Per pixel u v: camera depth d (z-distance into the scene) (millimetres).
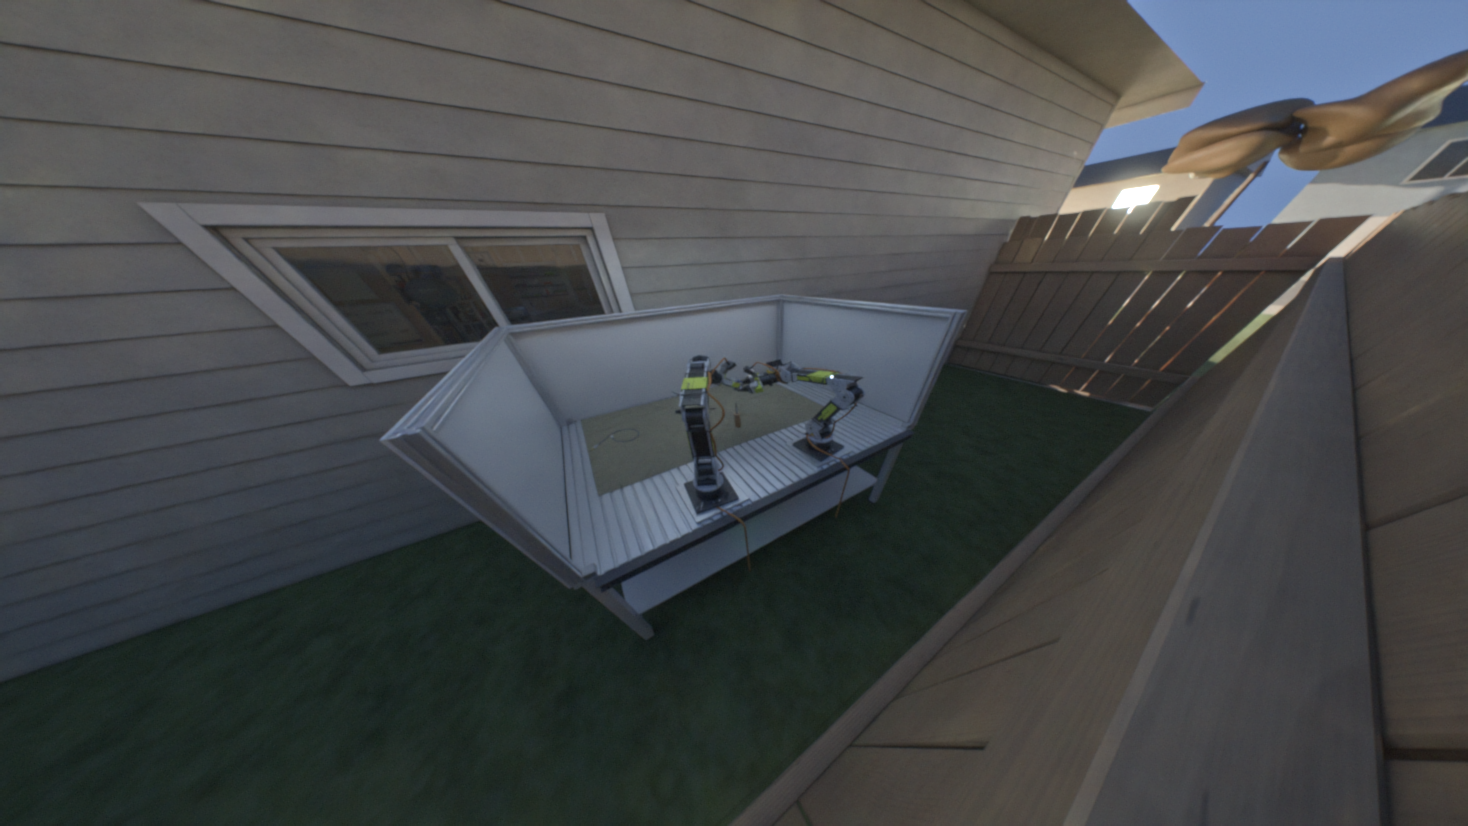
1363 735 80
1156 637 103
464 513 1585
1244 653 97
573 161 1052
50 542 944
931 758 275
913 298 2532
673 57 1037
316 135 786
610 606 819
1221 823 69
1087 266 2338
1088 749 84
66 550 968
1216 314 1968
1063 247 2430
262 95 725
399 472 1320
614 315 1230
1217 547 131
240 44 681
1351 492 154
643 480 1001
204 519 1090
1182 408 1241
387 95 805
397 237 966
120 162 686
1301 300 709
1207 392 1048
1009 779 97
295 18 694
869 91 1420
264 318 908
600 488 974
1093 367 2527
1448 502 119
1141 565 157
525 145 977
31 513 895
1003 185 2300
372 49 762
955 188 2058
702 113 1159
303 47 717
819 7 1158
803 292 1896
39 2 573
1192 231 1926
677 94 1090
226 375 934
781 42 1160
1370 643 98
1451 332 219
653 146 1141
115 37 617
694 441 823
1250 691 89
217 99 701
